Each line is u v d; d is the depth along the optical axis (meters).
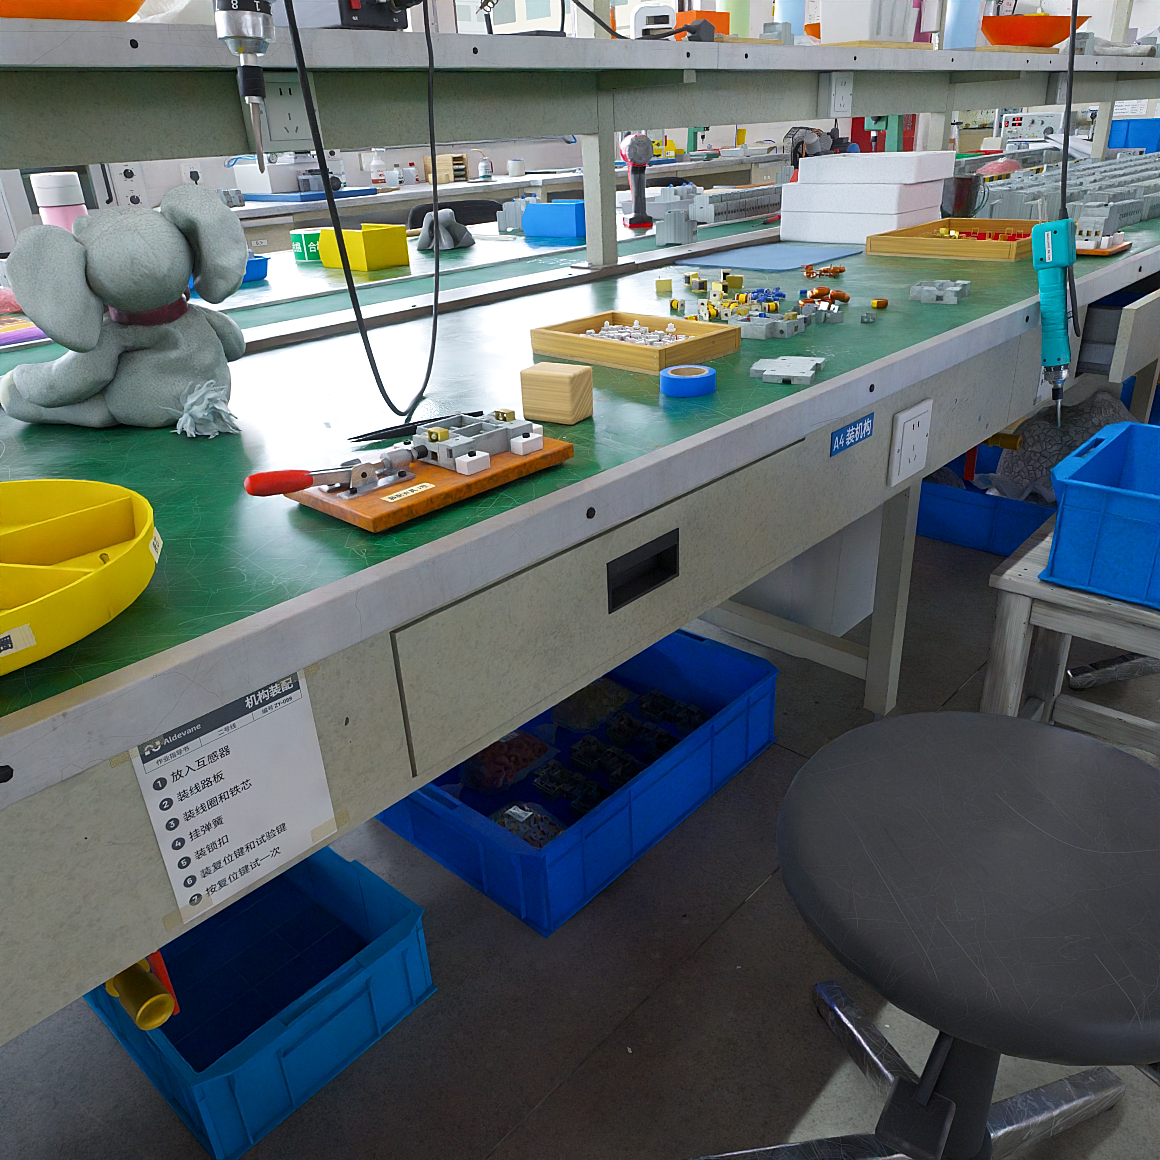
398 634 0.601
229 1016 1.163
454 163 5.063
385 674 0.604
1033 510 2.170
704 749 1.460
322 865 1.270
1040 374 1.367
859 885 0.658
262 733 0.546
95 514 0.566
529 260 1.872
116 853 0.500
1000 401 1.280
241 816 0.551
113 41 0.839
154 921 0.529
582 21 1.491
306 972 1.219
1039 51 2.306
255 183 4.225
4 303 1.563
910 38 2.014
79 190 1.489
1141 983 0.574
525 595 0.679
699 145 6.787
